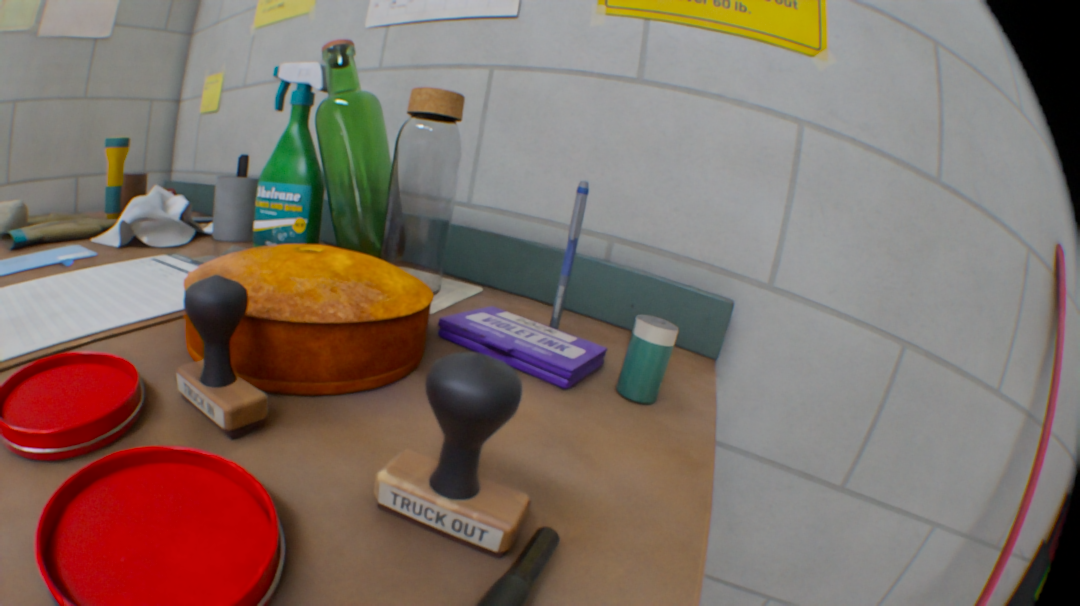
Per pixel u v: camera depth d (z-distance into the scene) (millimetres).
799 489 446
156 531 122
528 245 543
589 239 536
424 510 162
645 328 298
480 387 140
